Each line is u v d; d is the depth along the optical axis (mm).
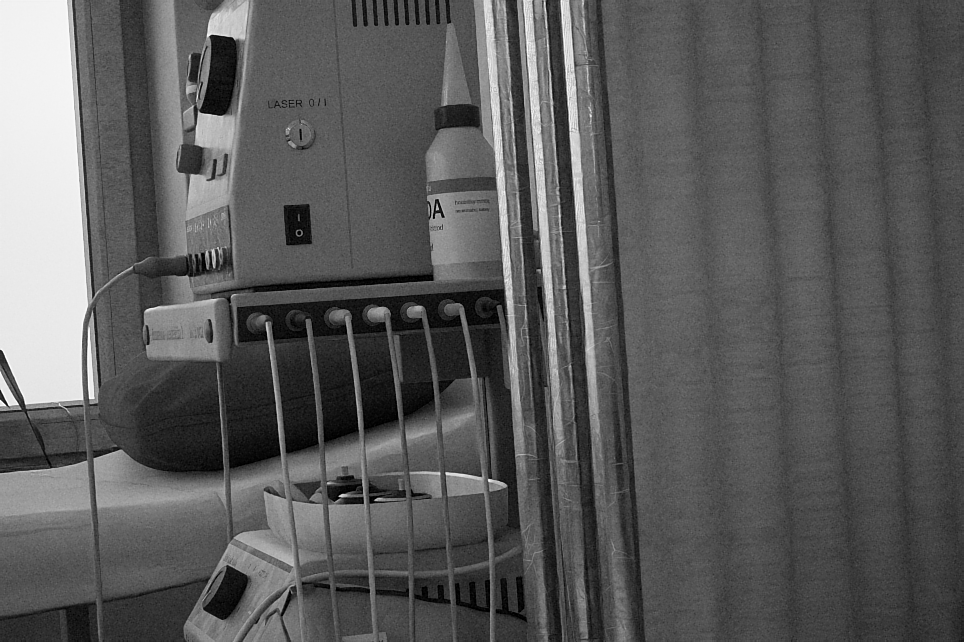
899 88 1386
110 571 2002
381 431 2271
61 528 1988
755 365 1322
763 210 1325
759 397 1322
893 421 1367
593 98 1265
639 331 1282
